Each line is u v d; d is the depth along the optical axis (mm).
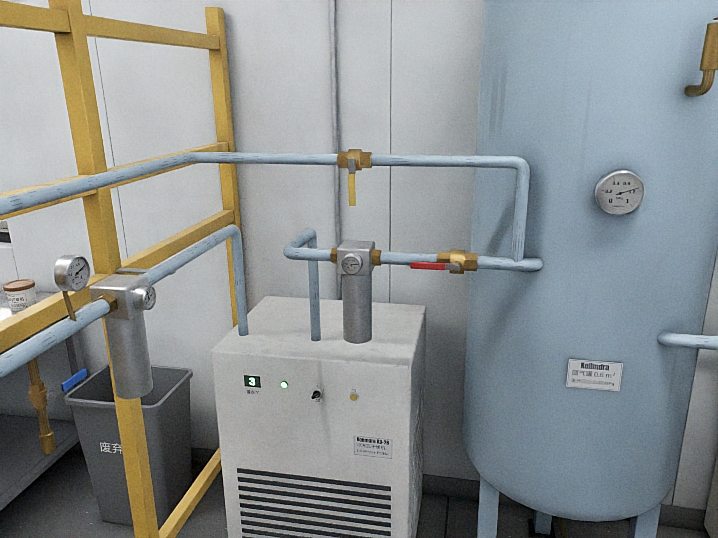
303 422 1928
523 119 1445
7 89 2410
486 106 1572
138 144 2370
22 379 2868
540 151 1429
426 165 1463
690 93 1288
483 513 1915
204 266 2482
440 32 2020
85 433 2313
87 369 2773
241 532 2126
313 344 1946
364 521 1997
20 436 2732
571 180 1404
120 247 2534
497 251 1600
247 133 2266
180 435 2434
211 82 2233
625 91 1309
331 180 2257
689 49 1278
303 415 1920
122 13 2220
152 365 2513
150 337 2647
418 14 2017
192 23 2179
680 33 1266
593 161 1370
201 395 2690
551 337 1536
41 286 2678
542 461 1650
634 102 1312
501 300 1617
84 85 1408
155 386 2525
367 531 2007
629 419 1561
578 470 1617
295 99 2189
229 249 2356
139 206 2455
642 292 1449
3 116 2451
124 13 2218
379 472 1929
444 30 2016
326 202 2288
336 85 2129
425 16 2014
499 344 1655
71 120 1431
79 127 1433
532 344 1573
